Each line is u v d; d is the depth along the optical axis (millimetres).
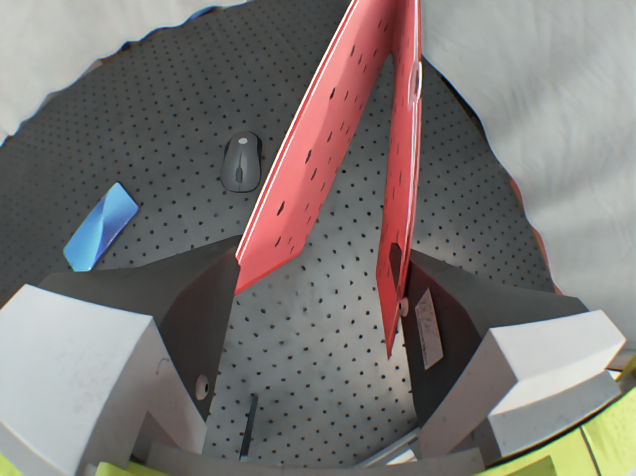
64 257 335
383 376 381
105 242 344
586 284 374
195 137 403
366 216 416
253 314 368
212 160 400
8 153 337
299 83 447
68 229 345
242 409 339
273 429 339
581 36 192
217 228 383
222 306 72
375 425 358
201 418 52
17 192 332
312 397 356
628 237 253
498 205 461
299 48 464
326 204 411
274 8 483
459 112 488
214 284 66
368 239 410
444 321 53
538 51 285
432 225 429
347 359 373
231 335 359
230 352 354
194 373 51
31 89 318
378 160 437
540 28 253
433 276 63
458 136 478
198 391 50
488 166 472
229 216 389
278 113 430
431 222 430
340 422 353
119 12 333
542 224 441
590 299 379
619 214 267
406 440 344
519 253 448
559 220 398
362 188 424
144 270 55
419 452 313
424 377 59
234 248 84
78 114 380
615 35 132
